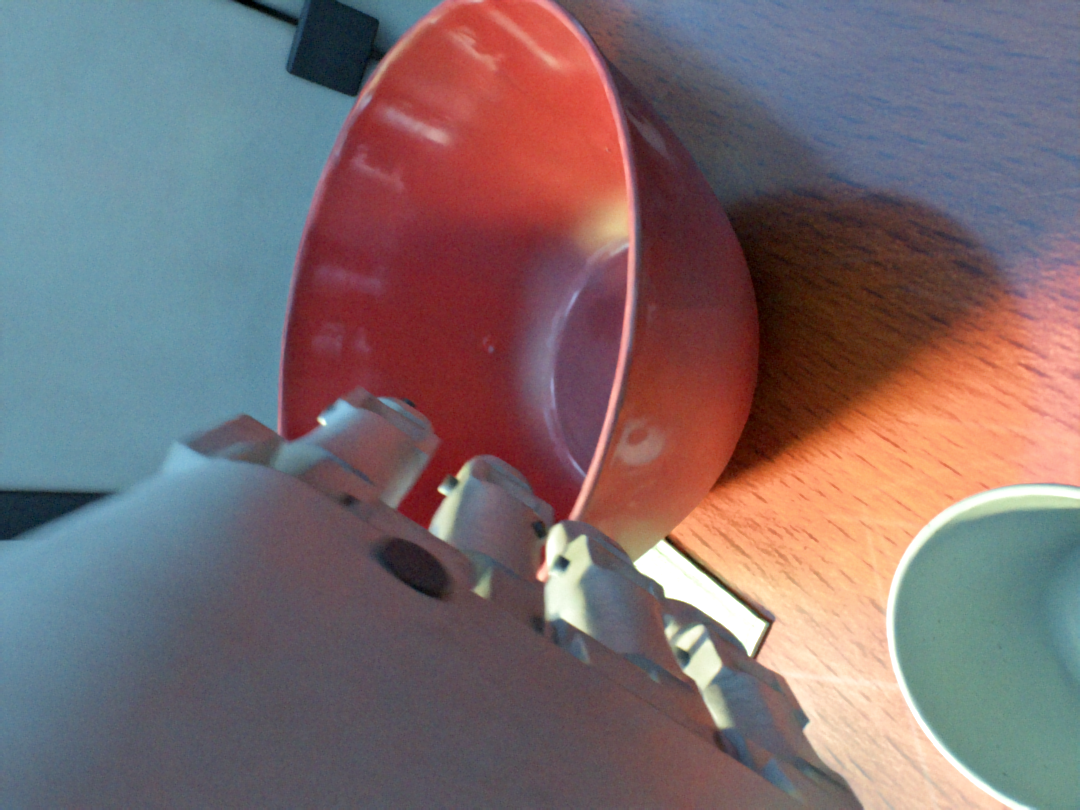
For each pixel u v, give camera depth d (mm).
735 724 91
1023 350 280
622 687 58
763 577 354
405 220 450
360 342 462
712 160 406
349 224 443
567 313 475
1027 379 278
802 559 340
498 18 328
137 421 825
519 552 88
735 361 295
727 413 299
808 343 349
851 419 329
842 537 327
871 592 314
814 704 328
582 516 234
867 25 344
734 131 396
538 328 483
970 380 293
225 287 798
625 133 236
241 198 760
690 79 425
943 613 225
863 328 330
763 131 382
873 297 328
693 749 54
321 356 452
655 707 58
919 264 314
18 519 805
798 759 82
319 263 445
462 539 84
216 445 60
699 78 419
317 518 50
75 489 830
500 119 403
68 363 760
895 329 319
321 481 68
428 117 407
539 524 103
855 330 332
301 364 447
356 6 742
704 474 305
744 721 91
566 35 303
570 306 474
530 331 484
